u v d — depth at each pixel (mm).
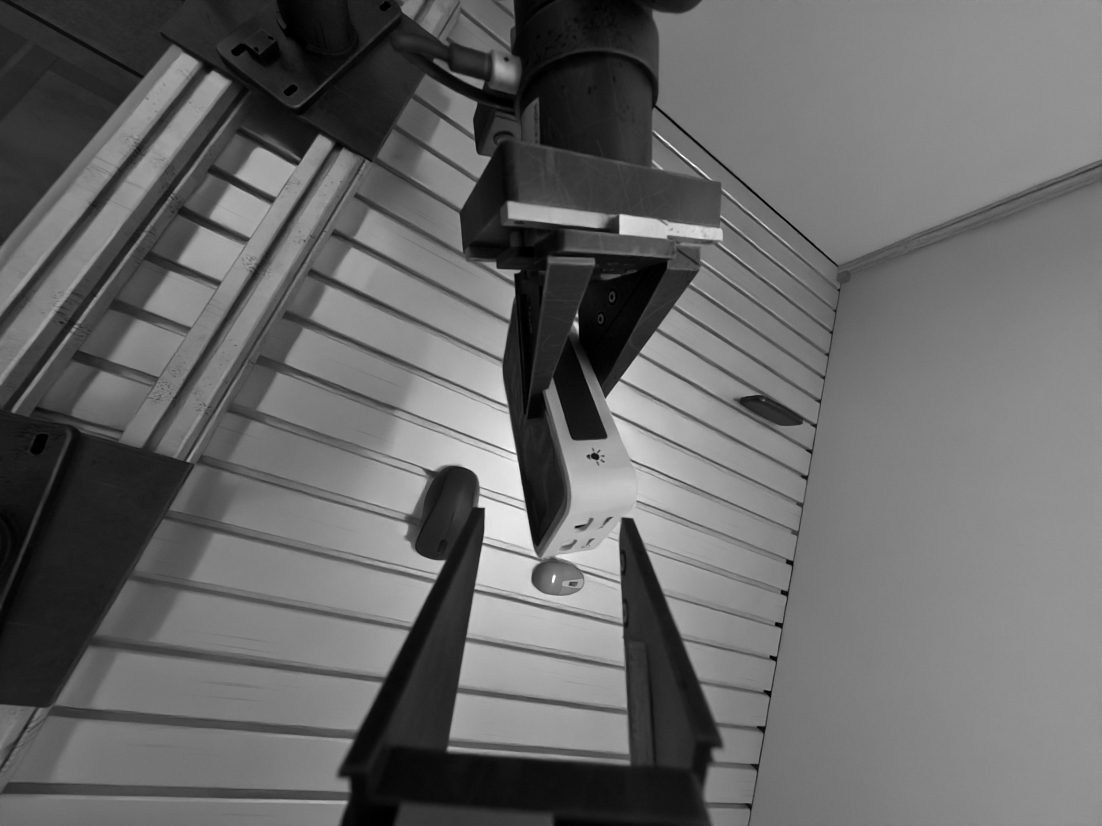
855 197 635
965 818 386
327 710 354
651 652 83
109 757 294
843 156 582
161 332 330
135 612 307
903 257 681
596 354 198
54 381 300
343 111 366
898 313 649
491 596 426
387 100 384
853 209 655
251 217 365
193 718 324
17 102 898
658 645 79
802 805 502
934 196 591
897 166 570
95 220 290
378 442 393
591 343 201
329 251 391
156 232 330
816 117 545
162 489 287
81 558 266
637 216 133
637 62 126
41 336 275
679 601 533
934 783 413
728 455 599
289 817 335
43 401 297
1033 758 366
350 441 382
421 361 418
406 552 394
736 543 604
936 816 403
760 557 607
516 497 449
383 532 387
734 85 543
